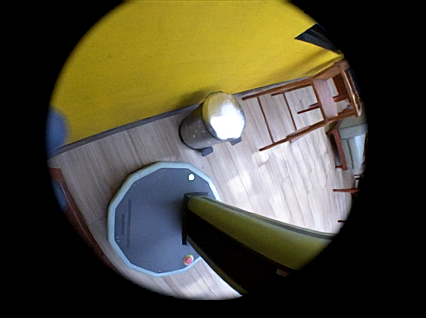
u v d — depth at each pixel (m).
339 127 1.885
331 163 2.002
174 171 0.621
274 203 1.226
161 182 0.587
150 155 0.814
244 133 1.197
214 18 0.261
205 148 0.944
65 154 0.611
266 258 0.235
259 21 0.318
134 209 0.520
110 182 0.693
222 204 0.479
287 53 0.631
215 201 0.525
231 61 0.501
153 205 0.555
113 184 0.698
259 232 0.273
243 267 0.279
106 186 0.680
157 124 0.865
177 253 0.558
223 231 0.364
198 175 0.671
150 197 0.556
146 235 0.519
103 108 0.427
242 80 0.812
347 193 2.292
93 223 0.615
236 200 1.039
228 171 1.051
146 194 0.551
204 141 0.732
